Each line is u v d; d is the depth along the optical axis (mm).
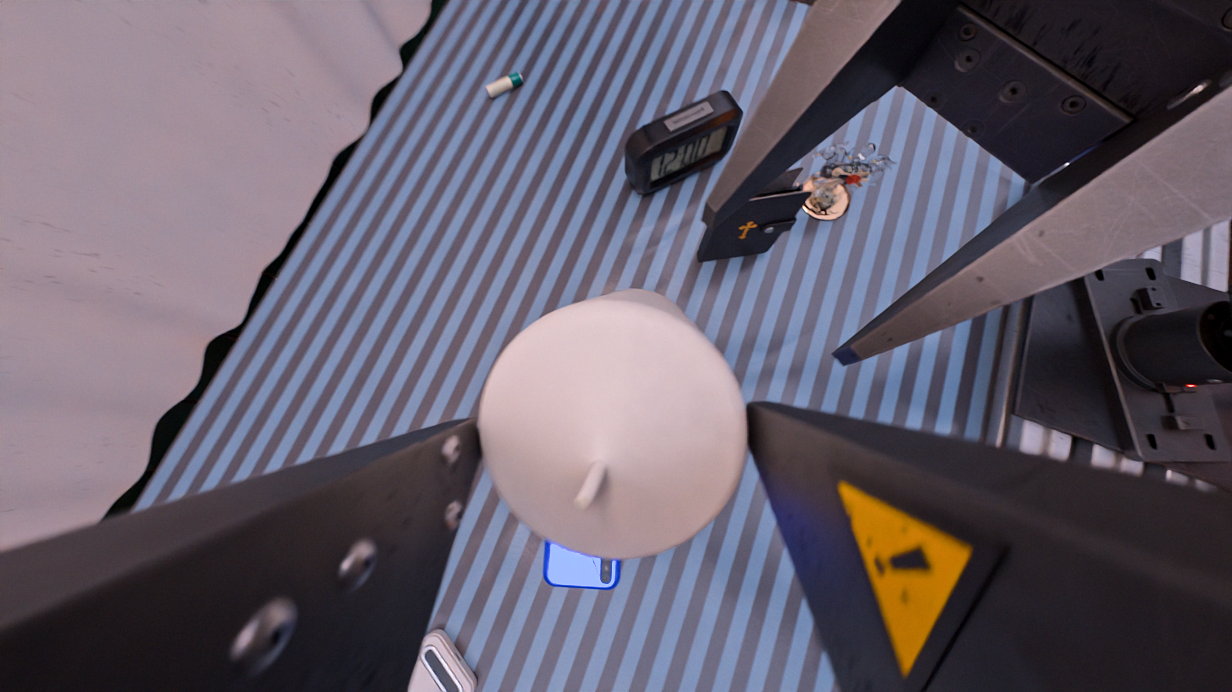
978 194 463
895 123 491
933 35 118
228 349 624
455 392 434
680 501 92
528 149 506
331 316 462
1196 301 375
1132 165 72
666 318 93
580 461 85
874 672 52
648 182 453
